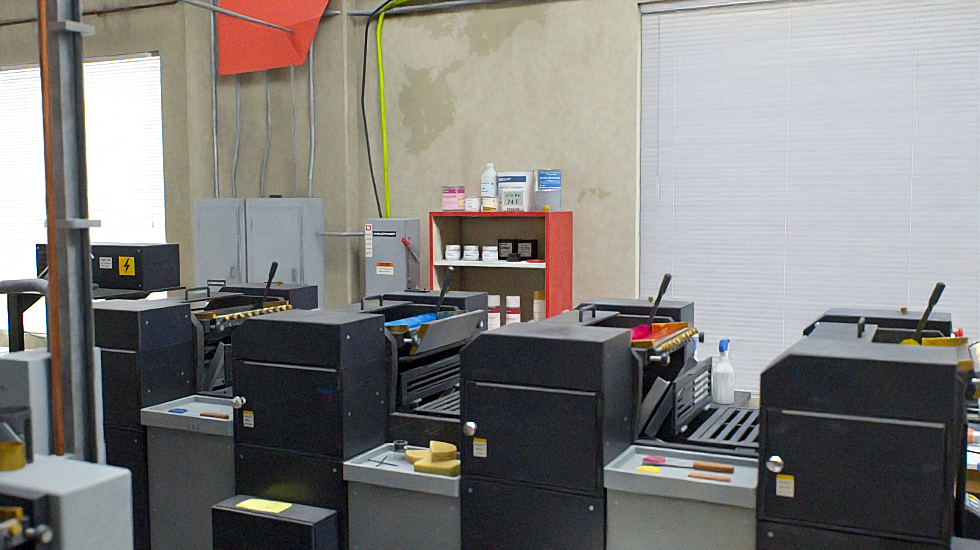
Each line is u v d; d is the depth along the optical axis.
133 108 5.649
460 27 4.624
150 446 2.810
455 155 4.687
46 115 1.964
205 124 5.250
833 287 3.972
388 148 4.855
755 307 4.121
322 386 2.501
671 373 2.786
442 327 2.773
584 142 4.385
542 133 4.474
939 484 1.857
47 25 1.960
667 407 2.751
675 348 2.541
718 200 4.158
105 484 1.704
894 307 3.874
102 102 5.759
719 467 2.182
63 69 1.983
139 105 5.633
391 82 4.819
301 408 2.537
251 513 2.491
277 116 5.028
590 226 4.401
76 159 2.019
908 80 3.790
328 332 2.479
